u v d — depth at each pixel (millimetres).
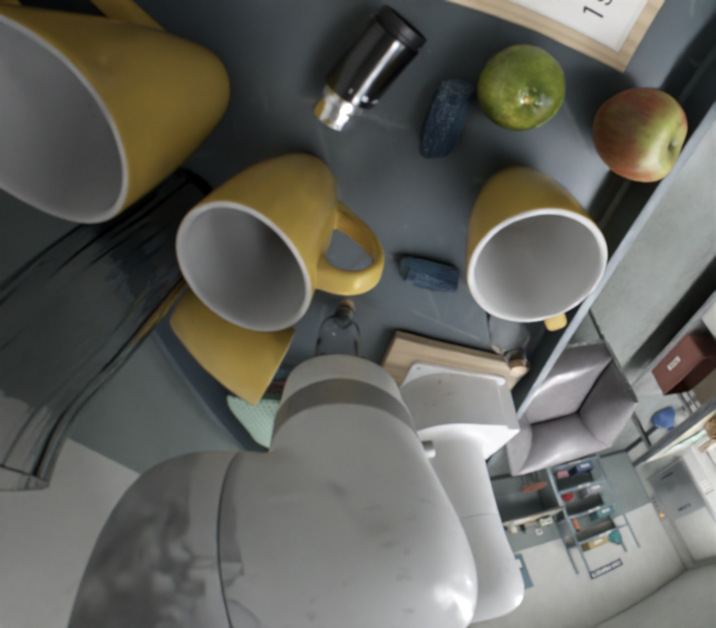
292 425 67
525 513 3409
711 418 1963
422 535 60
